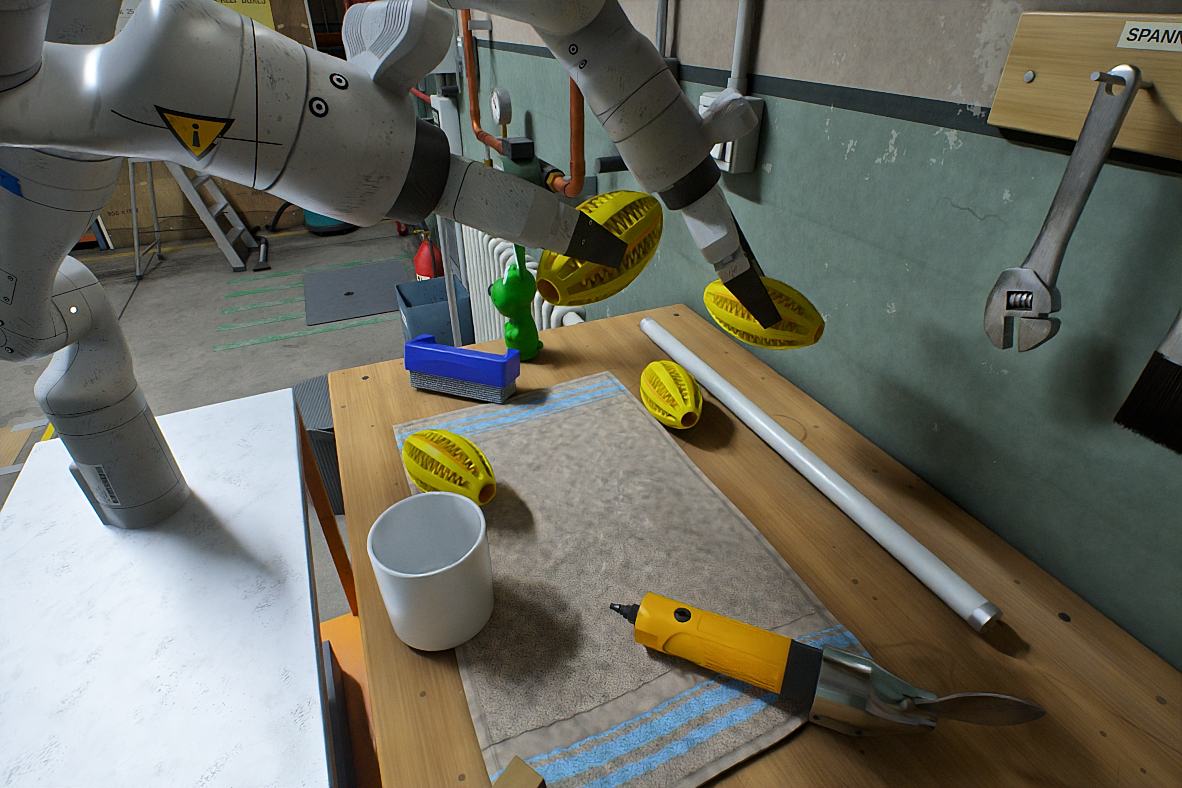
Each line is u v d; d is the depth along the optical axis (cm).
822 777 39.5
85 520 73.0
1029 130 46.4
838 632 48.1
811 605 50.7
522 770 36.5
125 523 71.2
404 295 257.7
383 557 47.4
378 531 46.2
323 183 27.2
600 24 47.5
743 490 63.6
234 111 23.5
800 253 75.6
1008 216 50.9
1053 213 42.3
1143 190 41.7
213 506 75.3
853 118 63.5
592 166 127.3
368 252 386.3
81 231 51.7
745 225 84.5
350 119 26.3
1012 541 57.3
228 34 22.9
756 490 63.6
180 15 21.8
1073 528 51.6
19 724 51.5
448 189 31.2
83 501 75.8
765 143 76.9
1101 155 38.9
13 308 53.5
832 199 68.7
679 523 58.9
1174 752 40.4
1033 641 48.1
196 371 257.9
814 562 55.3
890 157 60.4
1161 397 38.2
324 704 54.8
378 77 27.7
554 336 93.6
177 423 90.6
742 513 60.7
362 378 82.6
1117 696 43.9
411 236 413.8
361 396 78.8
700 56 85.1
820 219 71.2
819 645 46.5
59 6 38.6
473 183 30.3
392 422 73.9
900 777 39.4
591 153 126.3
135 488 69.4
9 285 52.1
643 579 53.1
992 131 50.5
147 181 383.7
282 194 27.7
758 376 83.6
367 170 27.6
